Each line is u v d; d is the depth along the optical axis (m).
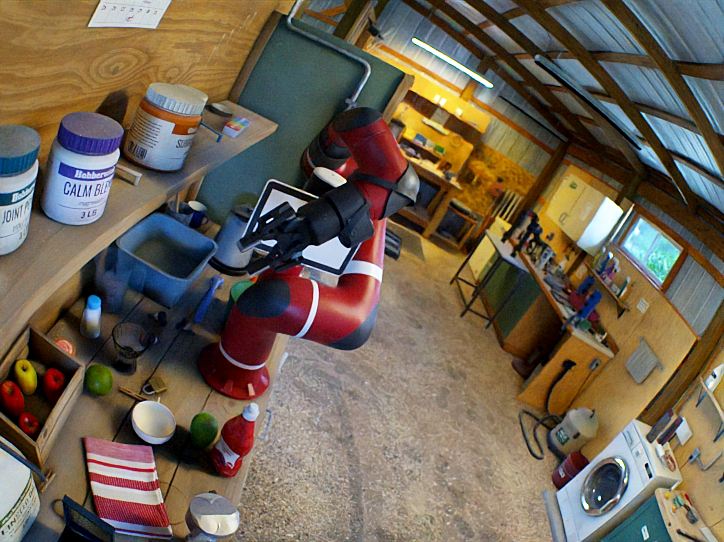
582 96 2.973
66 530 0.477
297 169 1.734
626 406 3.171
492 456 2.984
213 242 1.455
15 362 0.697
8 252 0.397
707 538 1.564
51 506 0.533
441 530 2.167
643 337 3.359
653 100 2.587
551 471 3.142
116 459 0.752
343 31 3.911
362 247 1.111
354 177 0.780
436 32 6.079
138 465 0.777
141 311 1.182
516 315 4.582
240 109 1.559
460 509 2.378
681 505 1.712
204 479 0.860
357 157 0.798
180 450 0.889
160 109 0.738
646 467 2.080
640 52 2.053
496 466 2.902
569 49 2.837
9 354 0.655
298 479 2.056
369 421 2.704
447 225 7.431
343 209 0.755
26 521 0.449
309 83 1.588
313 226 0.741
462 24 4.873
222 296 1.455
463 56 6.221
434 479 2.516
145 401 0.880
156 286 1.212
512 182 6.985
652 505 1.828
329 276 4.056
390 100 1.591
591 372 3.660
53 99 0.523
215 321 1.332
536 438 3.424
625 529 1.923
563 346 3.619
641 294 3.622
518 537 2.330
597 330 3.809
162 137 0.762
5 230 0.375
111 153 0.528
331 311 0.998
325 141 0.915
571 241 5.237
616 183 5.008
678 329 2.937
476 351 4.313
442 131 6.536
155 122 0.742
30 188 0.400
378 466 2.404
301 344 3.017
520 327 4.543
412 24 6.042
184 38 0.922
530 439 3.418
